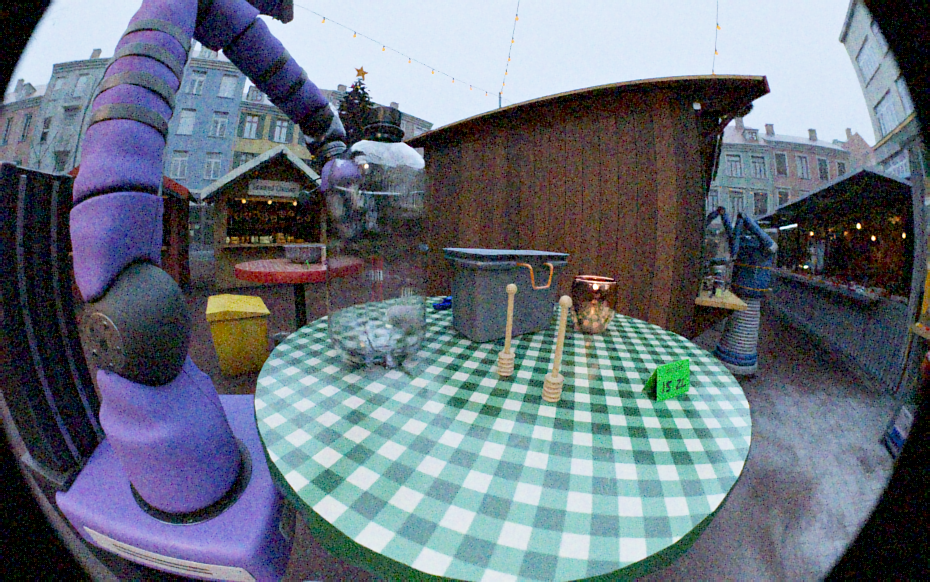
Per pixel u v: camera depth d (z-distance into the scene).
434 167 2.539
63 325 0.089
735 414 0.166
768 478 0.580
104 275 0.093
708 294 1.227
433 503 0.131
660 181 1.280
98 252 0.087
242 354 1.840
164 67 0.115
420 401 0.250
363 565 0.100
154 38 0.091
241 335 1.832
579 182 1.628
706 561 0.369
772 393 1.289
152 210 0.143
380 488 0.139
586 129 1.554
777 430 0.875
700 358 0.308
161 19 0.088
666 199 1.267
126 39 0.068
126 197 0.107
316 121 0.403
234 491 0.156
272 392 0.226
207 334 2.448
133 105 0.097
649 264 1.362
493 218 2.112
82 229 0.075
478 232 2.218
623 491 0.125
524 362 0.346
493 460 0.172
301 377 0.267
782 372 1.520
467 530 0.111
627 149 1.392
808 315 2.450
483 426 0.214
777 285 4.130
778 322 3.018
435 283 2.600
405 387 0.275
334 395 0.243
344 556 0.102
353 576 0.546
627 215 1.437
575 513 0.116
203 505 0.117
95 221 0.084
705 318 1.238
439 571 0.083
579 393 0.262
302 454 0.155
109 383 0.085
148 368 0.117
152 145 0.128
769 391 1.333
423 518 0.118
